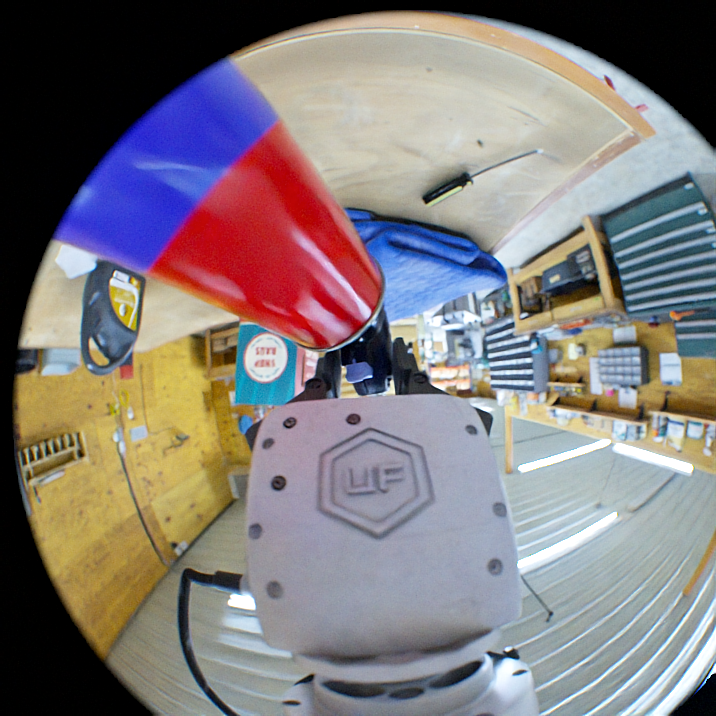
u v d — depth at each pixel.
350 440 0.088
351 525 0.066
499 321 3.455
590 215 1.205
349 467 0.079
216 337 3.142
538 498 3.395
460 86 0.095
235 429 3.872
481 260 0.630
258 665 0.900
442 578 0.057
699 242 0.421
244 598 1.574
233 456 3.915
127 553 1.000
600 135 0.107
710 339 0.662
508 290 3.105
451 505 0.074
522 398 3.342
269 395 0.802
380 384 0.173
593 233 1.245
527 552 2.278
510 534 0.070
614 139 0.099
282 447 0.082
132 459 1.547
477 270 0.548
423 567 0.059
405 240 0.420
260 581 0.051
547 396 3.124
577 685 0.579
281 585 0.051
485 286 0.652
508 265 2.507
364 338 0.144
